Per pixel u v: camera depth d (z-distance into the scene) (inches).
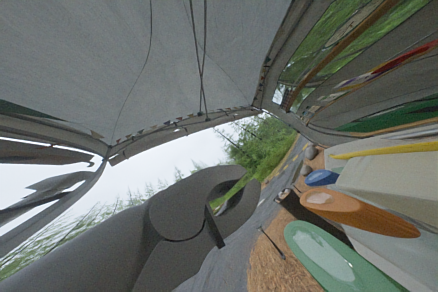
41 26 19.44
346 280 3.83
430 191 2.01
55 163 20.22
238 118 54.55
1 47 18.79
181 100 45.97
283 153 389.49
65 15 20.22
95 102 23.45
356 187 2.27
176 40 31.12
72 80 21.15
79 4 20.89
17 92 19.95
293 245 4.74
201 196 2.69
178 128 46.21
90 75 21.93
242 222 2.16
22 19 18.95
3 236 14.37
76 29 20.69
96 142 25.95
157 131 40.98
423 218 2.10
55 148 19.67
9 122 19.34
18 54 19.17
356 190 2.26
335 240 4.32
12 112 17.93
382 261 6.28
